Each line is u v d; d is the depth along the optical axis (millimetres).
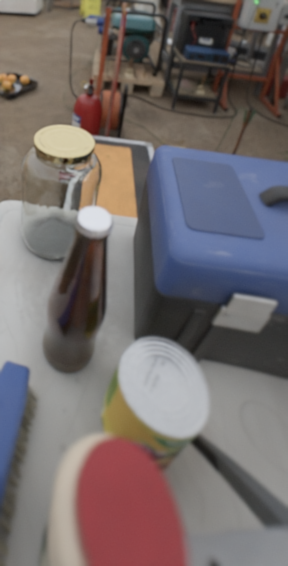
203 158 416
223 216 321
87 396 326
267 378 342
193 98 2607
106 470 130
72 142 434
